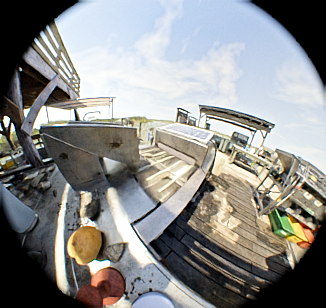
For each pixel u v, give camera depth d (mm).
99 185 219
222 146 3883
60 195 96
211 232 552
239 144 3801
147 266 50
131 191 250
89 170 191
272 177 571
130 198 221
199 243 449
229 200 1005
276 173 516
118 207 176
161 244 459
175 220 759
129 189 256
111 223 123
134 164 355
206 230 592
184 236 553
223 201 1007
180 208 213
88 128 152
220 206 919
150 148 712
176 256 336
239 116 2564
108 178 273
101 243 61
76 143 134
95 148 191
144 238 113
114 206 174
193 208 939
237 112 2535
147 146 697
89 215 101
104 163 358
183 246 438
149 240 110
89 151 176
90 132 161
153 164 466
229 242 354
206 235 528
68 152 117
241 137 3908
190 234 571
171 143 579
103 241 72
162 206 215
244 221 536
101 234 85
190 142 458
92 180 204
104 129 195
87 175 187
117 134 238
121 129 242
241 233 392
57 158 89
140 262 56
